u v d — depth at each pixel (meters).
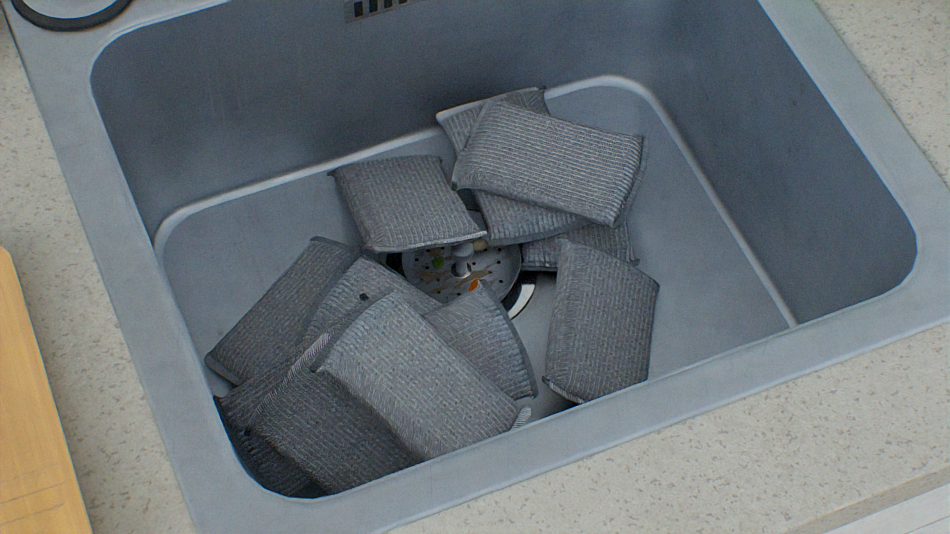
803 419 0.984
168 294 1.020
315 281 1.222
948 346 1.014
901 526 1.126
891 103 1.116
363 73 1.258
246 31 1.179
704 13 1.242
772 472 0.965
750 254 1.277
